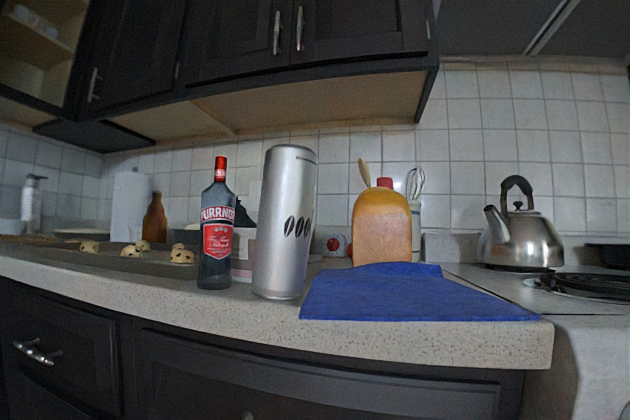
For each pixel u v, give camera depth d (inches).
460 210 29.53
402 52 19.96
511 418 7.54
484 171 29.03
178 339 10.83
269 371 9.43
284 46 22.79
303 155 9.51
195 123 35.41
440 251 27.19
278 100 28.97
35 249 15.14
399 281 13.38
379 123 32.43
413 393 8.04
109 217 44.66
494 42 26.29
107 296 10.95
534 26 22.69
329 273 15.61
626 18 18.24
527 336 6.62
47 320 13.18
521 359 6.61
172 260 15.19
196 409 9.94
